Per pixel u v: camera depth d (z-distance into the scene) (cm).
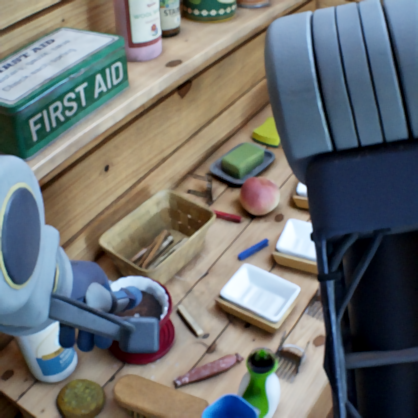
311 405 83.5
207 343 93.5
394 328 27.3
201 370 87.0
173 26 88.8
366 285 28.1
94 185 101.5
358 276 27.2
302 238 108.9
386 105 25.1
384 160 26.0
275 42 27.3
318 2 159.8
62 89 65.0
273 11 100.5
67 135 67.9
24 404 84.1
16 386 86.8
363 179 26.5
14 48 74.2
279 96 26.7
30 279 25.3
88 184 99.9
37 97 61.7
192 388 86.6
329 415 157.5
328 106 26.0
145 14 78.5
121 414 83.0
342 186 26.9
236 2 100.5
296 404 83.4
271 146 137.0
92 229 105.5
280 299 97.2
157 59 83.5
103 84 71.4
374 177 26.2
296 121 26.7
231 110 137.1
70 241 101.4
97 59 68.6
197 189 125.4
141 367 90.0
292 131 27.0
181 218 112.6
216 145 136.6
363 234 27.4
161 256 107.0
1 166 22.5
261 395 76.0
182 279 105.0
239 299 97.6
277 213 118.3
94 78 69.4
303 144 27.2
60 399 83.7
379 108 25.3
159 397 80.1
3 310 22.9
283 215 117.8
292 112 26.7
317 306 98.6
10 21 71.6
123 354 91.1
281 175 128.4
